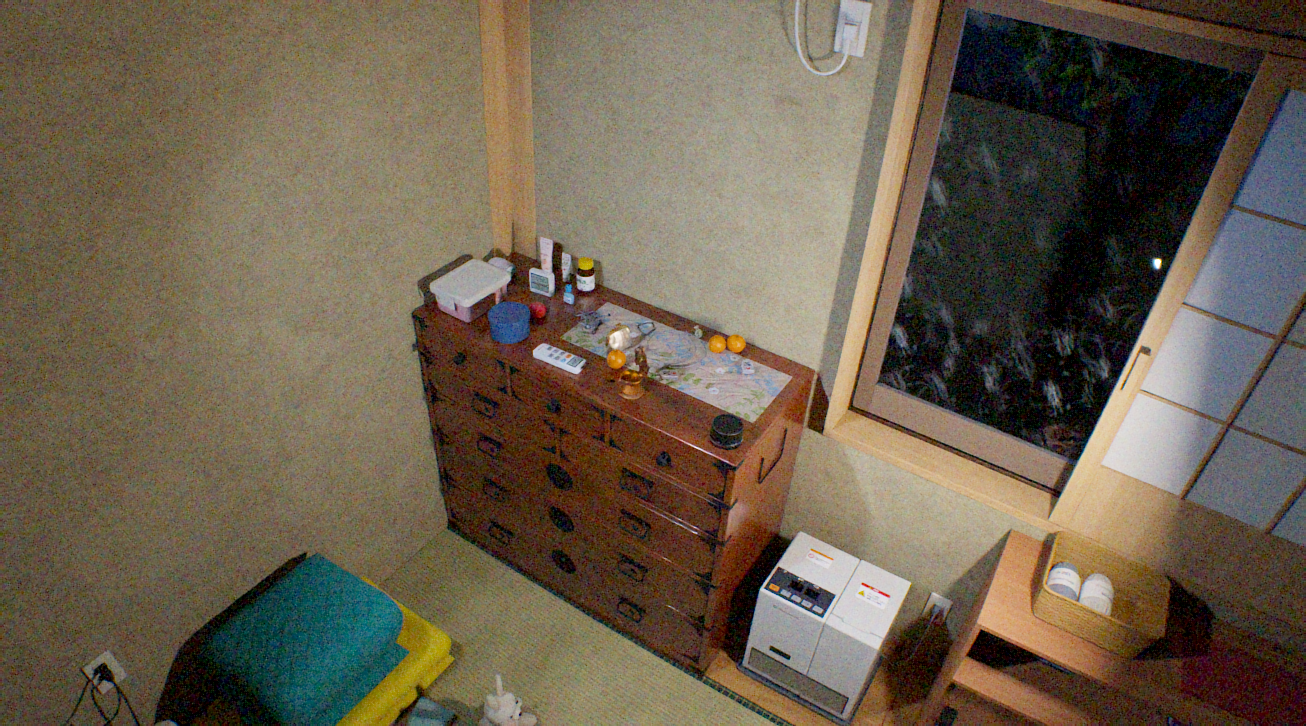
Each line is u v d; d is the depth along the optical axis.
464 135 2.201
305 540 2.235
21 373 1.371
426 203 2.177
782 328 2.151
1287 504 1.539
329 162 1.838
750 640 2.333
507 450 2.366
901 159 1.742
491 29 2.115
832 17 1.644
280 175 1.732
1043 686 1.901
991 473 2.055
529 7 2.077
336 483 2.269
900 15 1.560
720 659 2.463
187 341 1.674
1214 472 1.611
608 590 2.448
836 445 2.248
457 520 2.802
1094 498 1.807
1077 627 1.730
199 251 1.622
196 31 1.427
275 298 1.849
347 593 2.073
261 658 1.888
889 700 2.354
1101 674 1.665
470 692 2.322
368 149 1.926
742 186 1.996
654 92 1.999
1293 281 1.347
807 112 1.793
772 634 2.256
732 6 1.759
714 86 1.894
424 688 2.294
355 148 1.889
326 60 1.715
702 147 2.004
